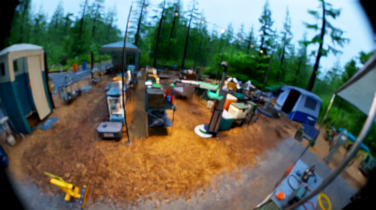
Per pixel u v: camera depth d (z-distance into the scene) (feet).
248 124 10.199
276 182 4.141
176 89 14.375
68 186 1.533
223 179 4.686
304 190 1.401
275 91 21.561
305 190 1.304
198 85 7.133
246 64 40.276
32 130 2.558
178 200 3.410
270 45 33.656
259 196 3.503
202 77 16.853
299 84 29.768
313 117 13.499
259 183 4.287
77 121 5.959
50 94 5.269
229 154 6.569
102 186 2.923
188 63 57.465
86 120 6.489
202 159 5.955
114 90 6.993
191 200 3.483
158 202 3.152
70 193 1.723
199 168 5.291
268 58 33.220
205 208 3.147
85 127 5.787
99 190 2.686
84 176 2.876
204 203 3.379
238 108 9.064
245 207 3.057
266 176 4.697
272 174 4.777
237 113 9.197
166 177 4.444
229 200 3.505
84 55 36.164
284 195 1.802
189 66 52.771
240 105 9.749
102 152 4.608
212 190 4.045
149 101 5.951
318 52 15.835
